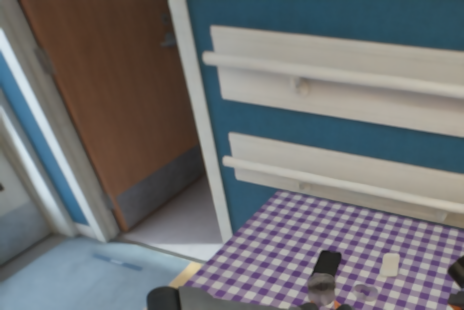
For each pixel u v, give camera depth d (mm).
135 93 2493
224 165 1736
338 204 1539
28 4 1816
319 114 1520
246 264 1266
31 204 2530
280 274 1234
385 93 1363
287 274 1234
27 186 2455
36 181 2411
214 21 1429
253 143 1691
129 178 2632
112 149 2447
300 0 1284
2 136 2234
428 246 1353
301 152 1635
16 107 2108
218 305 649
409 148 1481
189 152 3114
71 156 2262
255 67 1386
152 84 2598
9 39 1826
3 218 2396
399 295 1175
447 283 1218
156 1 2453
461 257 769
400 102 1365
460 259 773
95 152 2343
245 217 2037
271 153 1695
